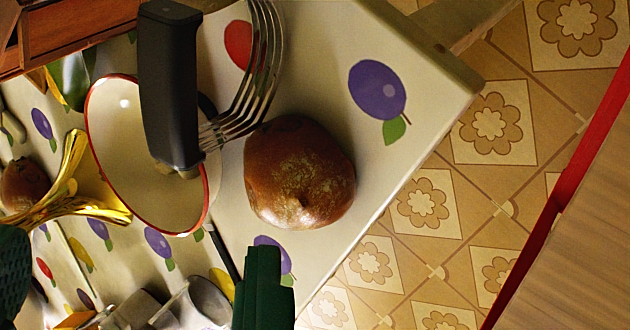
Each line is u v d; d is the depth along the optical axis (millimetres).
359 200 484
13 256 168
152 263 749
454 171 1330
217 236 623
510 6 712
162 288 767
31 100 739
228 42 484
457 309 1527
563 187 1024
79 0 374
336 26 415
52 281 1019
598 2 977
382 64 408
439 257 1478
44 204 662
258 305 152
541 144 1173
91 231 814
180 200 598
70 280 960
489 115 1212
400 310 1657
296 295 598
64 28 378
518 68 1126
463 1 600
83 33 396
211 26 486
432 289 1545
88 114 559
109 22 412
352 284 1722
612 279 362
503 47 1123
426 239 1475
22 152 833
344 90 439
